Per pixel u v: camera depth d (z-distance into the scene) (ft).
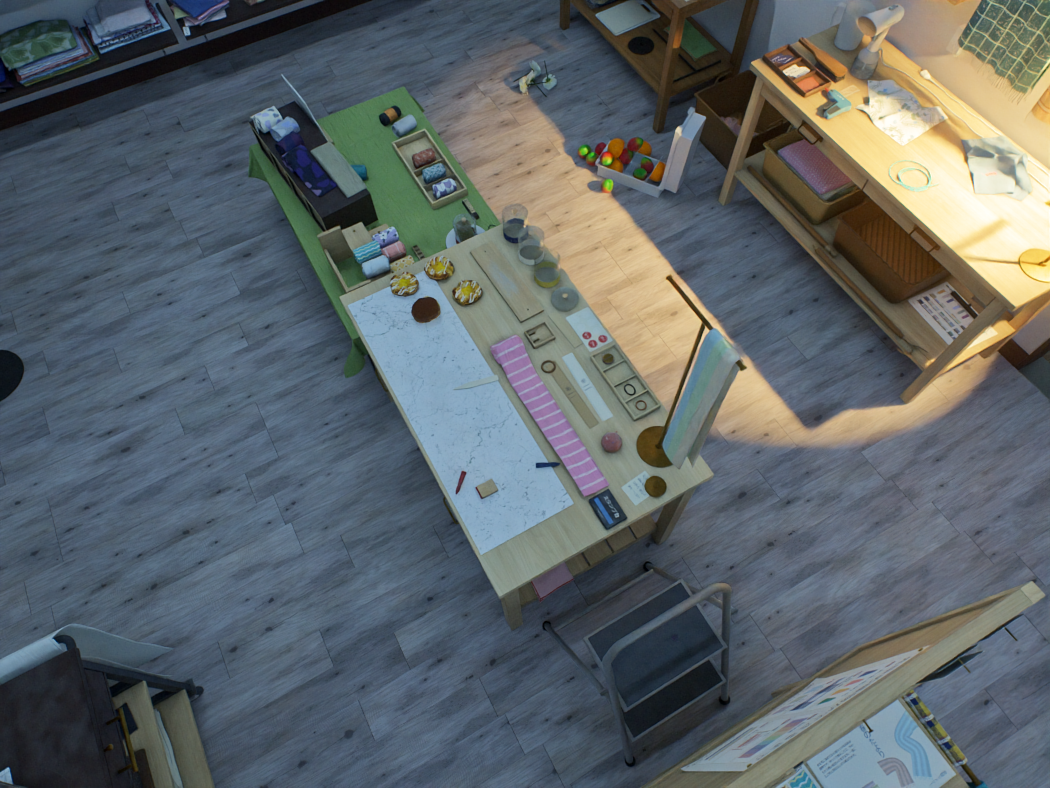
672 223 11.796
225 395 10.519
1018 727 8.239
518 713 8.427
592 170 12.391
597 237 11.704
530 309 8.126
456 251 8.584
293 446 10.106
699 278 11.265
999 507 9.427
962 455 9.774
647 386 7.662
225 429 10.260
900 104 9.191
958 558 9.133
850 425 10.024
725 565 9.164
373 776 8.169
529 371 7.763
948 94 9.290
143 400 10.517
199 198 12.328
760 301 11.031
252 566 9.326
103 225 12.097
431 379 7.766
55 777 5.771
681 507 8.046
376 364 7.881
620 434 7.409
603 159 11.944
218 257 11.720
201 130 13.093
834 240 10.404
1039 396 10.154
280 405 10.417
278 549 9.421
